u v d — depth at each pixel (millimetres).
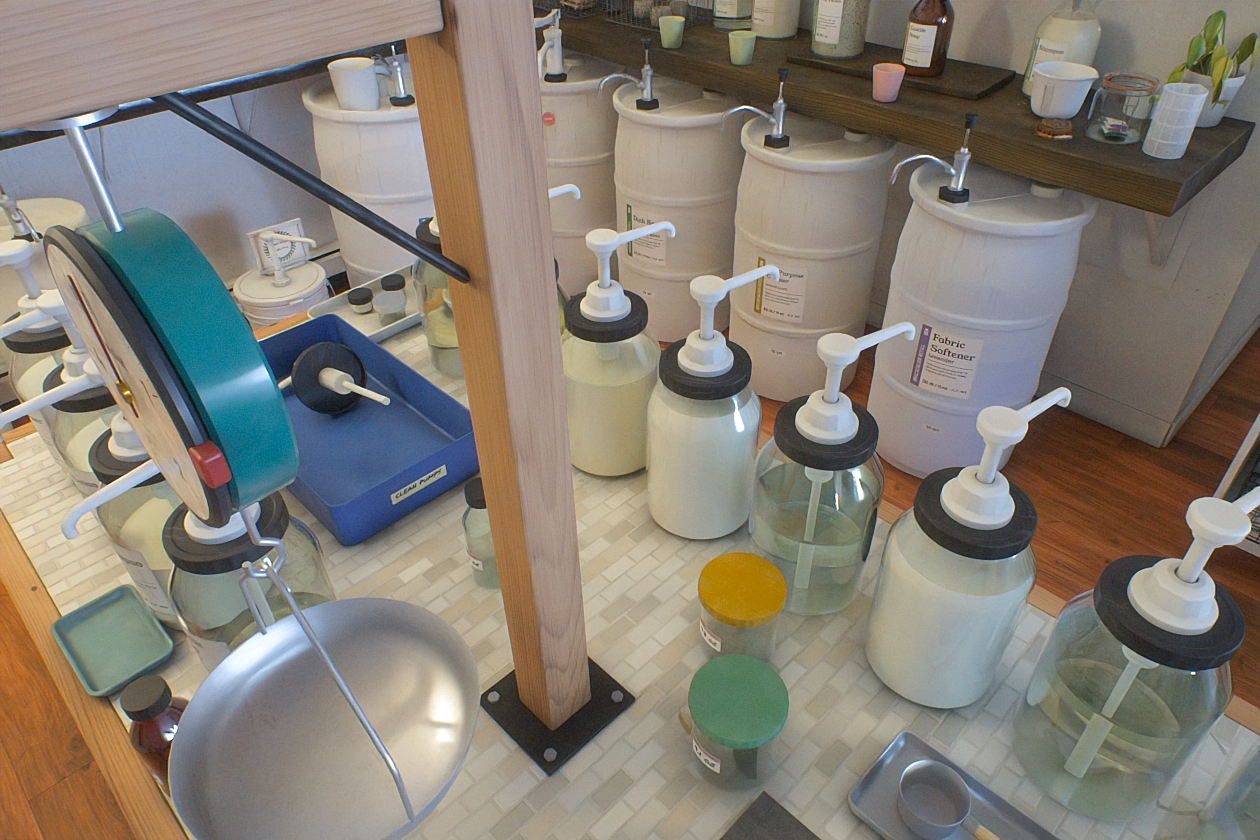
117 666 1010
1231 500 2244
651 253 3021
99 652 1026
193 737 710
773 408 2912
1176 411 2636
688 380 1031
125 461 926
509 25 509
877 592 943
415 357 1530
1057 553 2370
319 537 1178
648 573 1118
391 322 1618
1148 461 2669
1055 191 2244
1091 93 2362
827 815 860
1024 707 879
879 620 947
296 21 429
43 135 2379
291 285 2889
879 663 968
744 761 908
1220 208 2306
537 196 583
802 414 956
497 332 613
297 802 708
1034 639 1027
